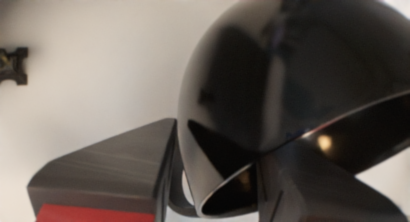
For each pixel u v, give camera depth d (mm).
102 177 65
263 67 77
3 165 180
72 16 160
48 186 63
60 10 157
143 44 181
